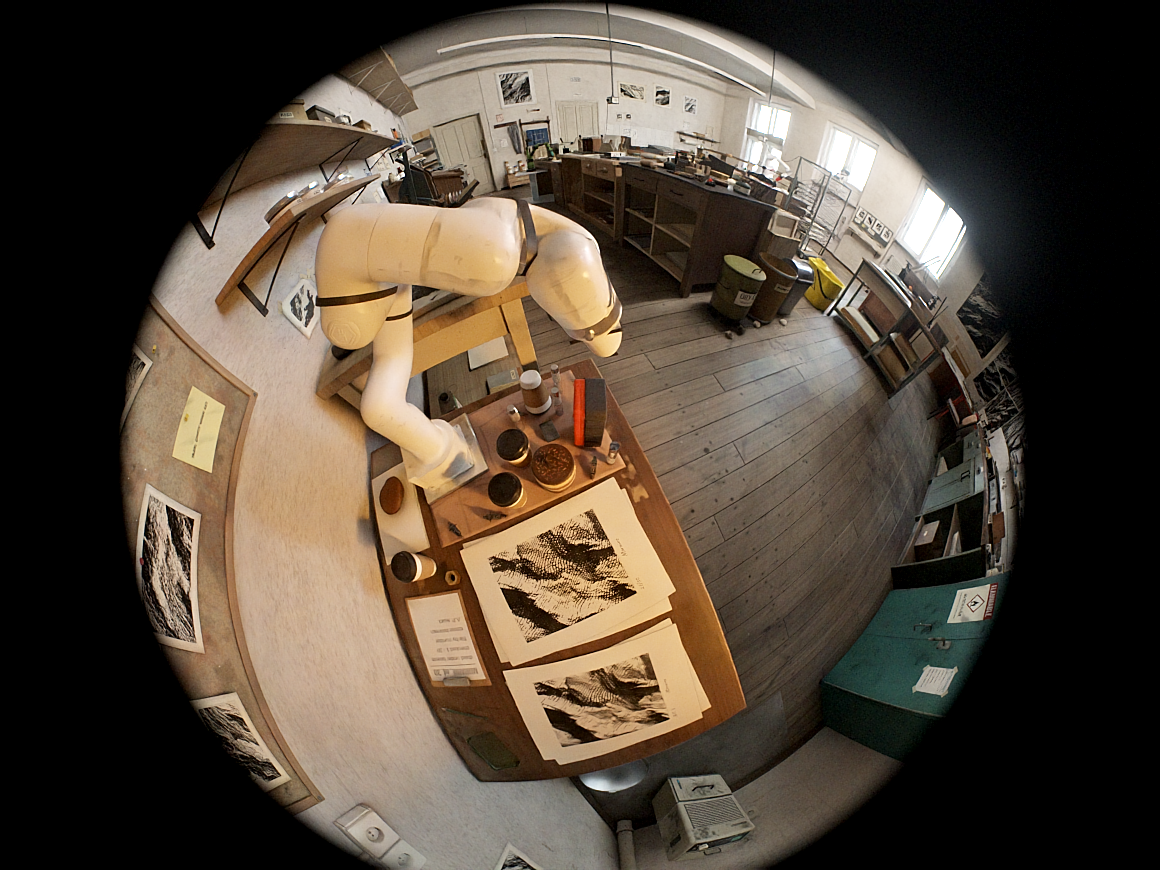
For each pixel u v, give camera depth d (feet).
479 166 9.641
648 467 1.841
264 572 0.621
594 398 1.453
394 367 1.165
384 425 1.139
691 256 4.295
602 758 1.045
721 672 1.250
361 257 0.390
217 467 0.434
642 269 5.942
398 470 1.935
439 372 4.028
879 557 2.749
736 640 2.849
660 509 1.729
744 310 4.481
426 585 1.617
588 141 5.731
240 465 0.632
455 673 1.352
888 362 3.748
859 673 1.382
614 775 1.770
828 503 3.407
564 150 6.384
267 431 0.898
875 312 4.871
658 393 4.408
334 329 0.546
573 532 1.704
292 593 0.766
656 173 3.289
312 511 1.198
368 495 1.938
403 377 1.224
